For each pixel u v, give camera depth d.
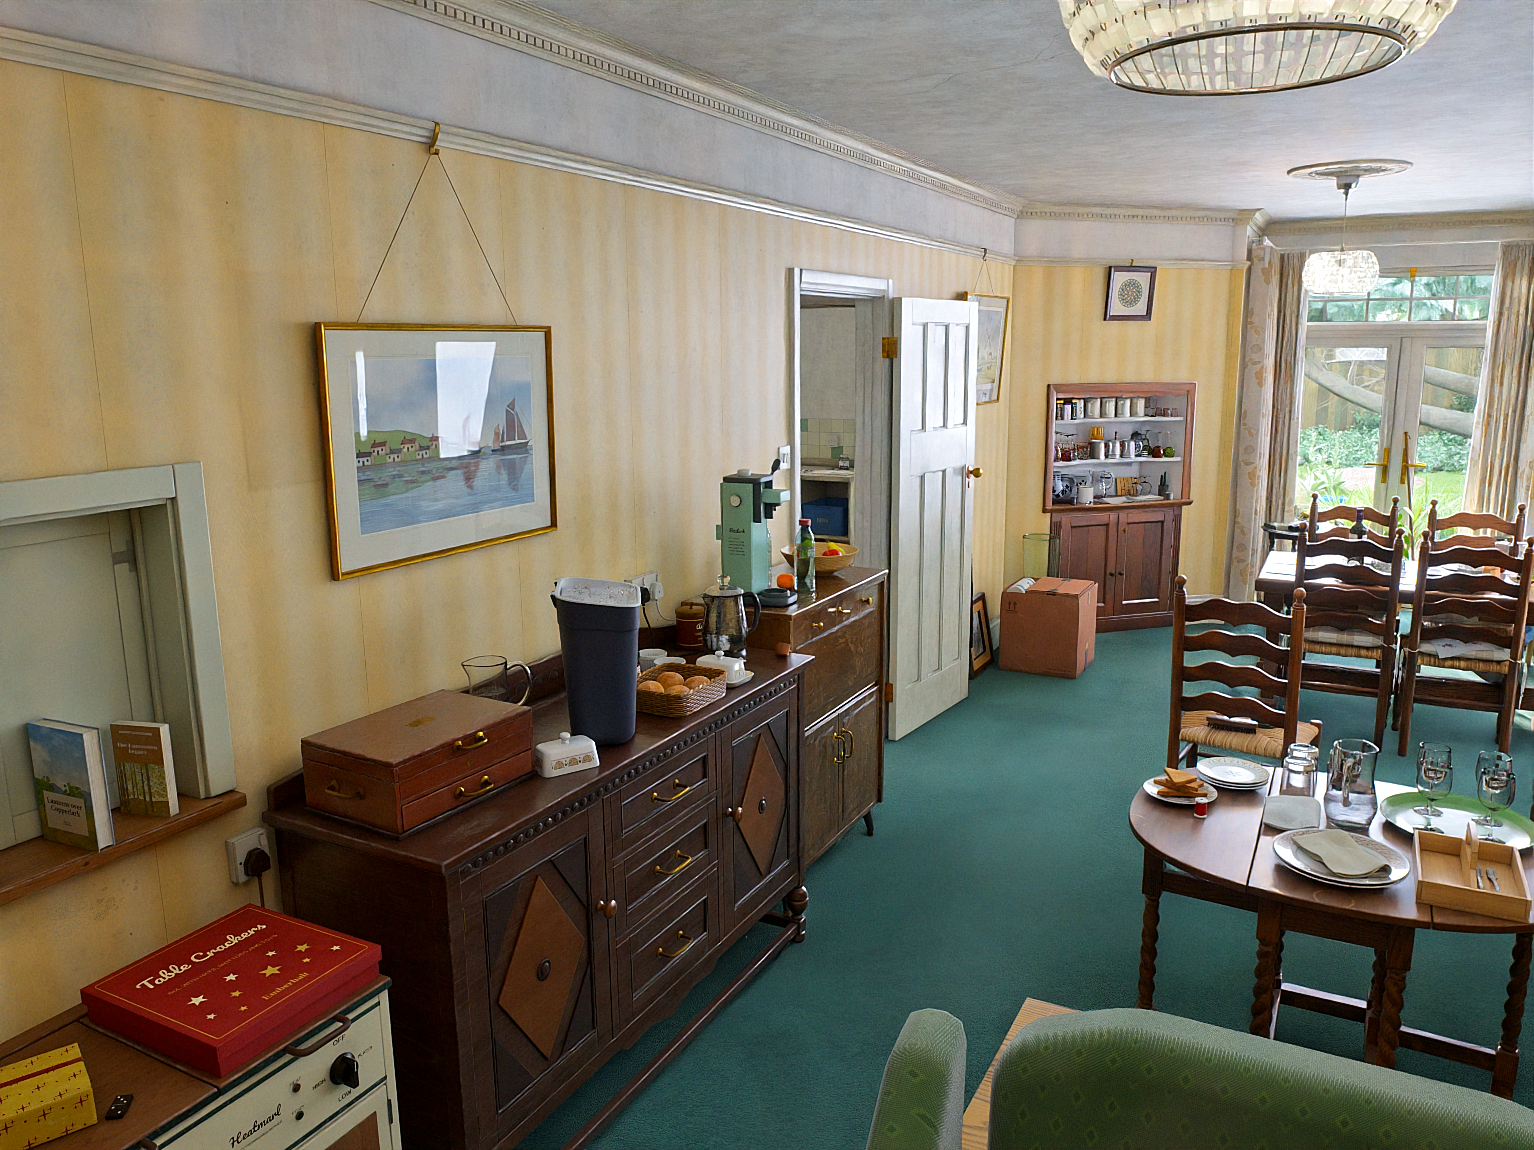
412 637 2.613
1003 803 4.549
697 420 3.641
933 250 5.409
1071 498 6.980
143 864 2.060
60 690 1.999
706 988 3.253
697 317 3.588
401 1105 2.250
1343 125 4.202
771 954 3.331
